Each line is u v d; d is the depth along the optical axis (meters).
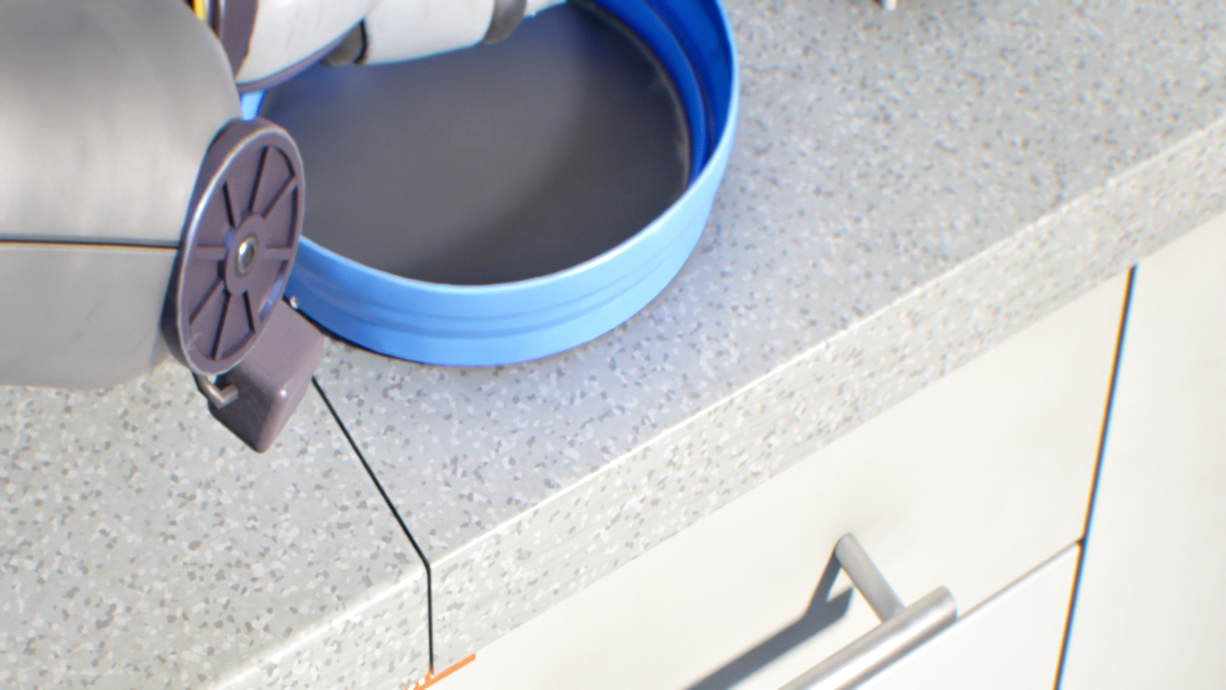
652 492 0.805
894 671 0.990
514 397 0.801
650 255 0.794
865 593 0.908
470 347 0.799
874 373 0.836
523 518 0.777
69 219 0.486
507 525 0.775
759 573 0.902
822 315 0.818
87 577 0.767
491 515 0.776
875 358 0.831
